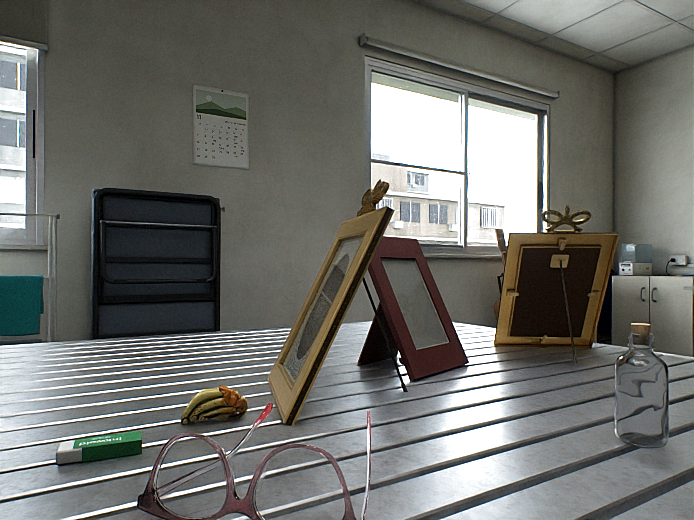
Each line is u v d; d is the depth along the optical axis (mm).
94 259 2048
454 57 3403
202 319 2302
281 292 2741
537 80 3852
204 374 656
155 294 2187
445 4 3265
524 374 667
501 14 3391
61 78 2194
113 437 382
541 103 3889
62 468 350
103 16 2281
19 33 2101
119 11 2315
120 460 365
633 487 325
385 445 401
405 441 411
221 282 2567
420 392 568
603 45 3854
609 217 4352
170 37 2434
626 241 4287
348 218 2965
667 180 3995
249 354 806
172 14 2439
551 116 3940
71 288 2216
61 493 312
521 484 334
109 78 2294
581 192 4143
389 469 352
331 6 2902
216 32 2552
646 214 4140
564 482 332
